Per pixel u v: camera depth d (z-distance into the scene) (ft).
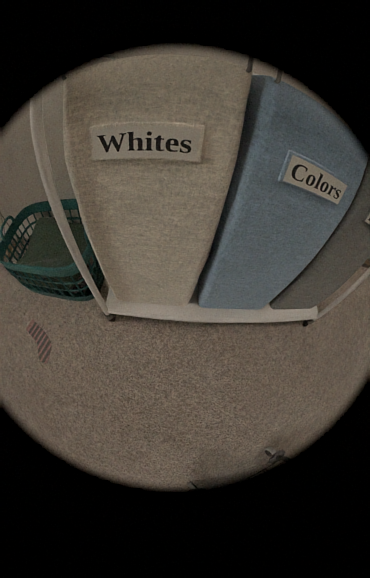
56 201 0.774
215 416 1.625
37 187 1.984
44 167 0.599
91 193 0.858
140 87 0.439
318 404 1.535
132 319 2.232
